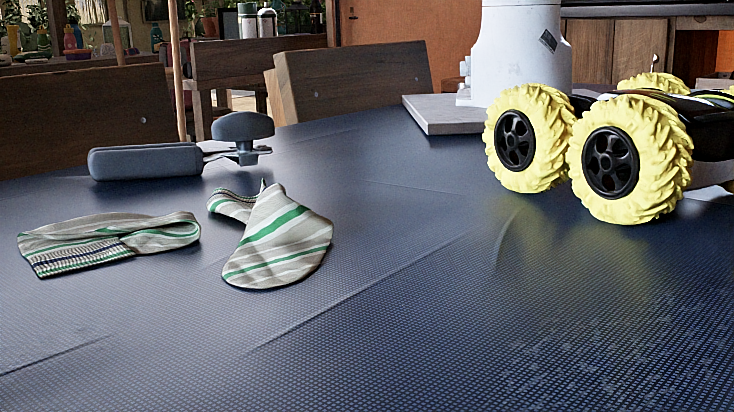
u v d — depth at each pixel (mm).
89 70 850
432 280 403
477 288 389
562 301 368
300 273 415
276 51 2326
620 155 473
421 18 2736
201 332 346
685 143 449
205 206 579
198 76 2105
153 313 370
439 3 2819
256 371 306
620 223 477
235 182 659
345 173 681
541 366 302
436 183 629
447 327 342
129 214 530
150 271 433
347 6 2408
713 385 278
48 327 357
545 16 923
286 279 406
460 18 2934
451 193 593
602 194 486
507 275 407
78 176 702
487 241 468
